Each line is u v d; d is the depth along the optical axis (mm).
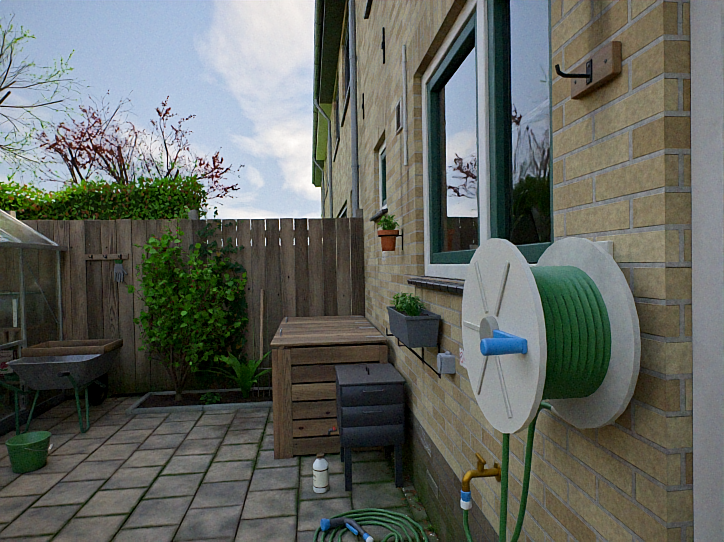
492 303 916
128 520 2416
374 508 2457
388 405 2678
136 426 3853
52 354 3864
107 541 2233
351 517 2393
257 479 2852
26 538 2270
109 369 4725
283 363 3136
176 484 2808
